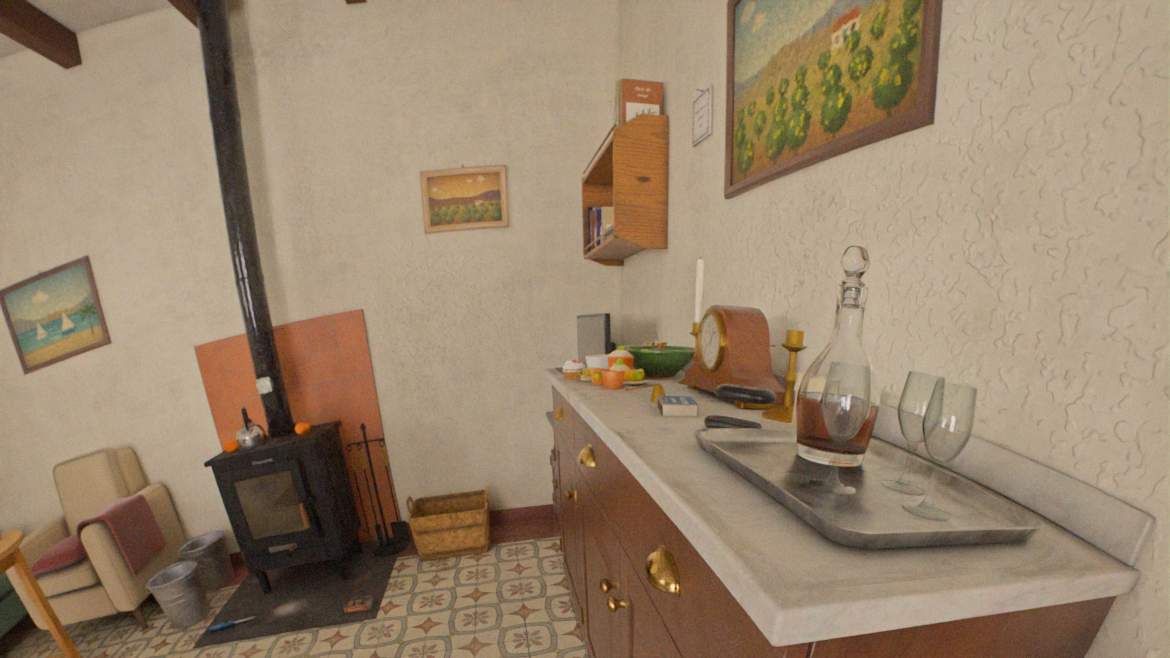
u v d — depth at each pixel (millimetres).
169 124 1217
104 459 1830
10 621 1839
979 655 427
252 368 2003
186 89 1153
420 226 1849
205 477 2241
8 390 1575
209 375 1950
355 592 2229
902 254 626
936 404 659
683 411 847
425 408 2381
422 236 1879
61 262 1369
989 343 534
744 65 798
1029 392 498
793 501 443
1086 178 322
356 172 1620
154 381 1872
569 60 1501
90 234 1357
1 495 1838
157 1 867
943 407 647
